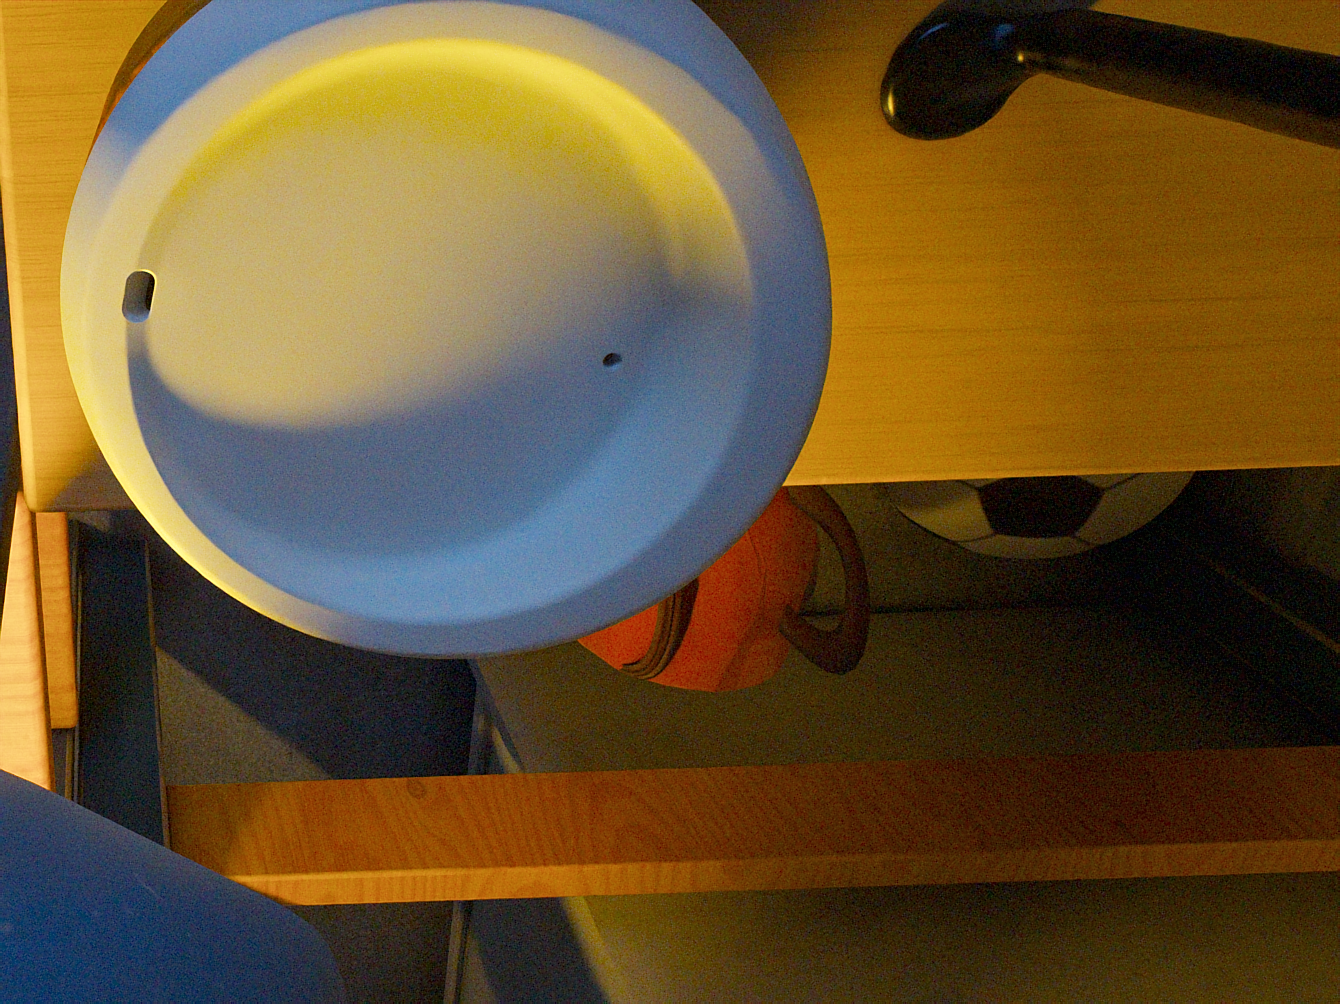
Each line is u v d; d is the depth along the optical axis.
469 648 0.156
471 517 0.161
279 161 0.142
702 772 0.874
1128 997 0.801
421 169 0.142
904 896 0.881
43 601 0.825
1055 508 0.898
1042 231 0.264
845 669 0.638
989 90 0.245
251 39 0.135
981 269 0.267
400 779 0.880
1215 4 0.245
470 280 0.148
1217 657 1.106
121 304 0.148
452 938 1.267
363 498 0.160
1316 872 0.886
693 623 0.706
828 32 0.246
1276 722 1.027
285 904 0.813
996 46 0.240
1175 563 1.077
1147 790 0.842
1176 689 1.069
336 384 0.153
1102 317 0.272
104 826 0.052
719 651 0.709
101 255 0.146
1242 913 0.857
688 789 0.860
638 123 0.134
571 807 0.849
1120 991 0.806
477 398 0.154
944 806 0.836
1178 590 1.075
